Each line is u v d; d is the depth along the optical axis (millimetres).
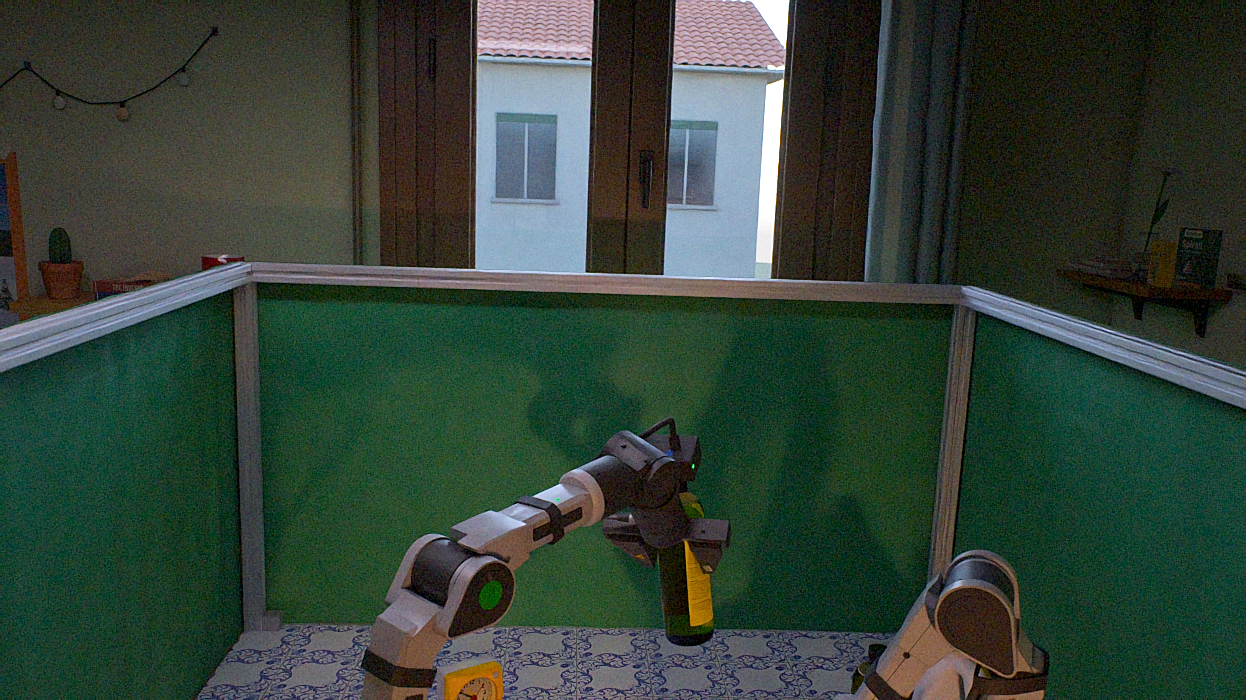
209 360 1593
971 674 1156
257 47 2132
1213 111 2005
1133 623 1251
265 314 1726
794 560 1853
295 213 2199
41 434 1103
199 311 1553
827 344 1780
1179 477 1165
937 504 1829
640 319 1758
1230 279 1877
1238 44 1938
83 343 1186
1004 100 2243
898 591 1873
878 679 917
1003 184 2278
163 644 1446
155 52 2122
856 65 2198
